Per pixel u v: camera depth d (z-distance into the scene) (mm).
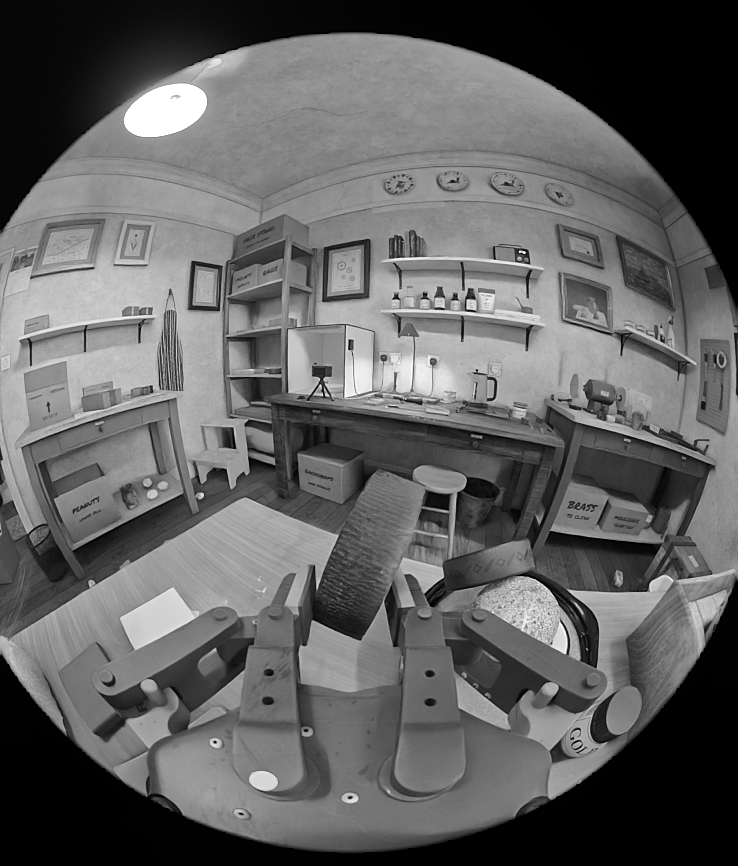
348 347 1502
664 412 836
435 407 1309
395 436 1305
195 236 1428
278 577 266
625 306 841
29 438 457
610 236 664
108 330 1094
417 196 1298
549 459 951
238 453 2003
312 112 591
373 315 1806
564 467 981
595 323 1025
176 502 1647
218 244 1668
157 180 789
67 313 734
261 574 267
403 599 82
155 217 1009
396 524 96
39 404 554
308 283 1958
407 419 1203
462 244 1324
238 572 265
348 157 1177
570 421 986
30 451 477
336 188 1519
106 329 1076
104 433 911
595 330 1058
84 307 847
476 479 1647
